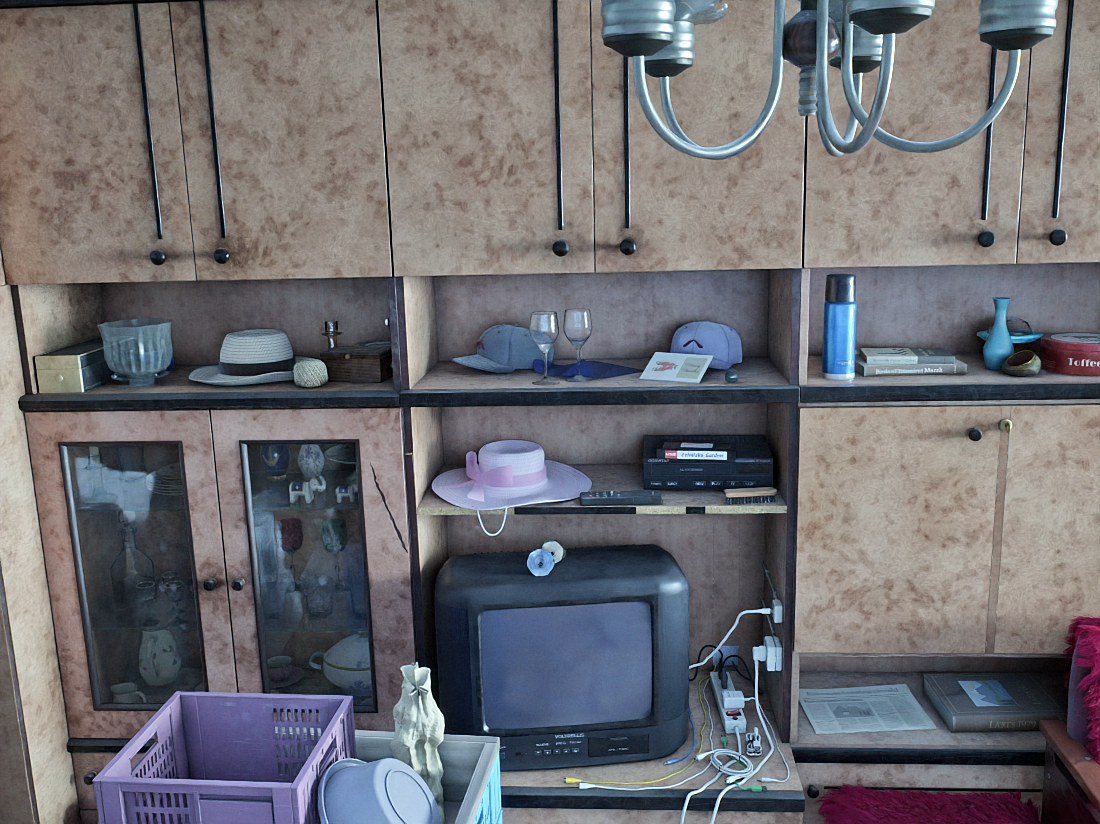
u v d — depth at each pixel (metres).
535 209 2.290
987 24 0.970
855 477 2.373
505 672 2.408
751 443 2.654
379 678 2.562
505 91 2.240
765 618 2.837
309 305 2.779
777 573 2.594
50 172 2.344
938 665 2.882
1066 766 2.243
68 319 2.643
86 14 2.264
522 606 2.376
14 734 2.453
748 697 2.775
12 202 2.365
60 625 2.589
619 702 2.452
